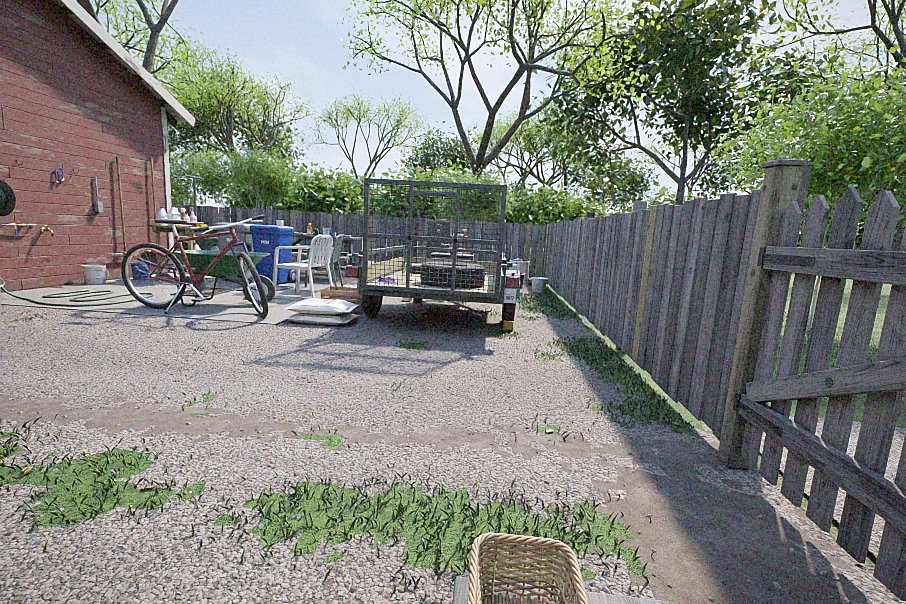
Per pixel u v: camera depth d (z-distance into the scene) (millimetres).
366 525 1397
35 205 5168
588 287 5013
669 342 2713
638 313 3298
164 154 7049
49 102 5253
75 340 3253
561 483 1726
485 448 1971
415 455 1877
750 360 1841
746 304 1861
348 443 1946
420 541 1364
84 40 5636
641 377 3044
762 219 1793
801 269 1551
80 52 5593
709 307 2258
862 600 1247
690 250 2519
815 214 1556
